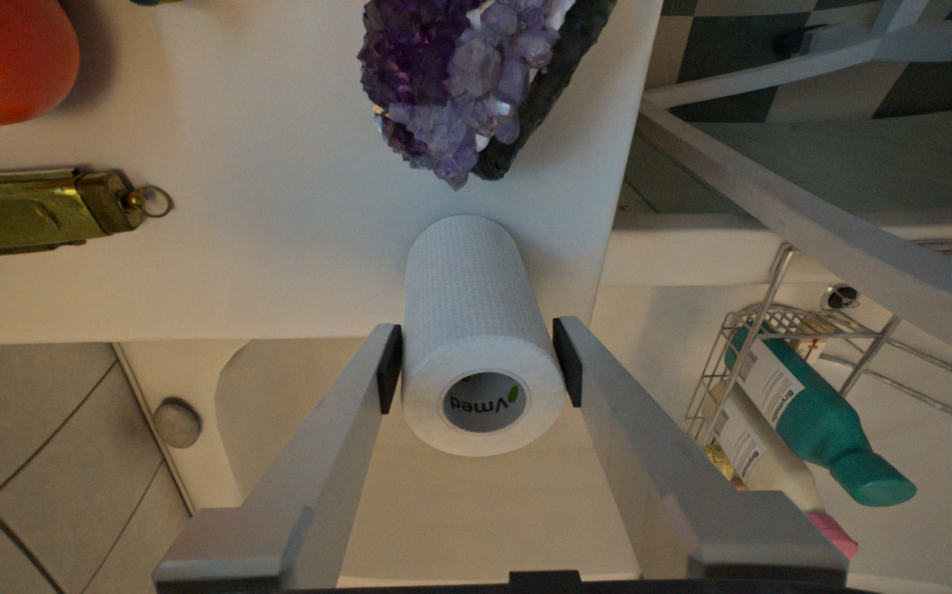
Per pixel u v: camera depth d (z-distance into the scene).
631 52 0.153
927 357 0.982
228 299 0.193
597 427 0.108
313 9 0.141
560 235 0.187
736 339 0.591
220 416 0.574
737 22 0.876
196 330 0.200
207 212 0.173
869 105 0.977
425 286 0.146
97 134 0.156
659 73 0.913
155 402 0.538
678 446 0.084
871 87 0.960
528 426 0.135
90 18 0.140
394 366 0.136
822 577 0.059
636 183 0.610
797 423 0.495
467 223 0.171
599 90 0.159
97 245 0.177
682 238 0.467
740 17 0.872
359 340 1.008
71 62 0.129
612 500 0.932
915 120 0.877
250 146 0.161
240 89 0.151
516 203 0.178
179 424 0.523
